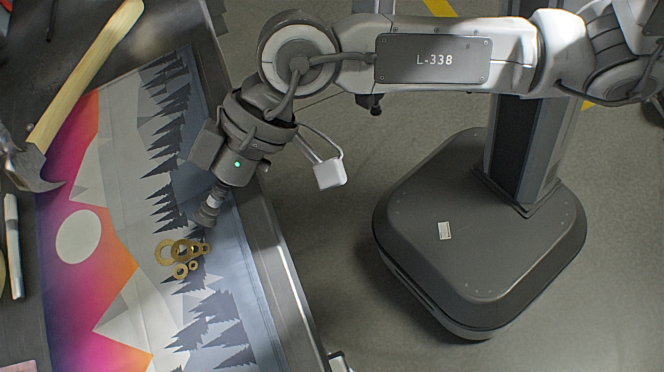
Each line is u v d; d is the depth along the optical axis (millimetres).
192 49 648
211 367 455
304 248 1476
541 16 429
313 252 1466
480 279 1082
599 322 1222
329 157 1597
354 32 406
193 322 479
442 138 1555
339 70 423
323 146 1620
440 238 1141
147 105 617
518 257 1087
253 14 1959
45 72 698
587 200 1378
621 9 387
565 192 1132
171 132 589
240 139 433
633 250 1285
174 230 529
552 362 1204
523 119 884
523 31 421
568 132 904
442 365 1259
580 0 587
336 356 667
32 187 523
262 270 492
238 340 463
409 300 1353
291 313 468
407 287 1300
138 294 503
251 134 423
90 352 482
